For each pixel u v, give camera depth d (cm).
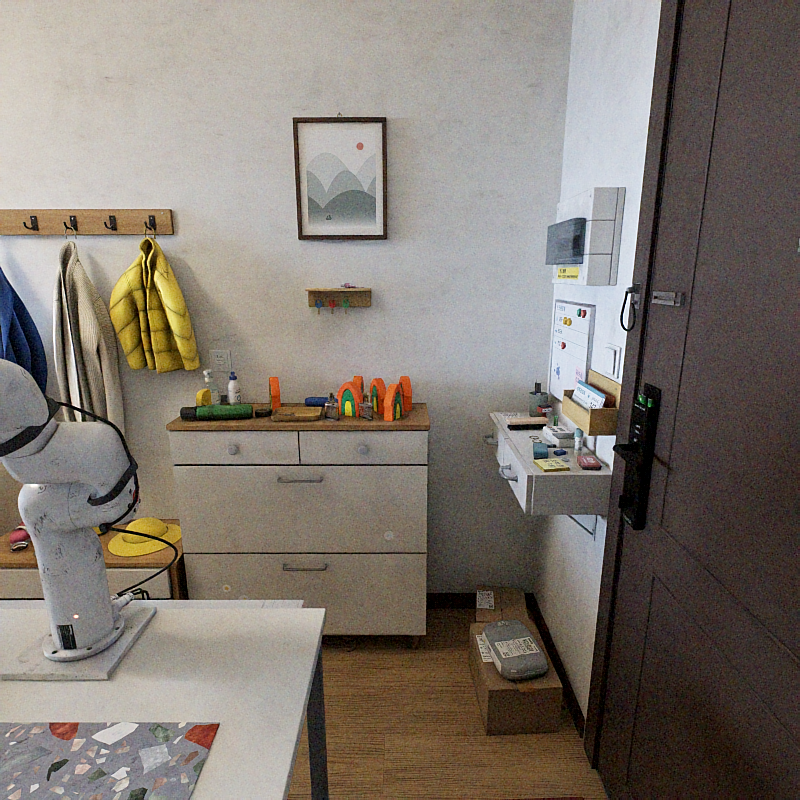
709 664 96.8
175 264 193.4
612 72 140.8
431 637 210.0
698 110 100.0
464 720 171.0
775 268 79.5
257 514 184.1
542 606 212.0
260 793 65.9
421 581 190.4
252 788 66.6
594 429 136.4
